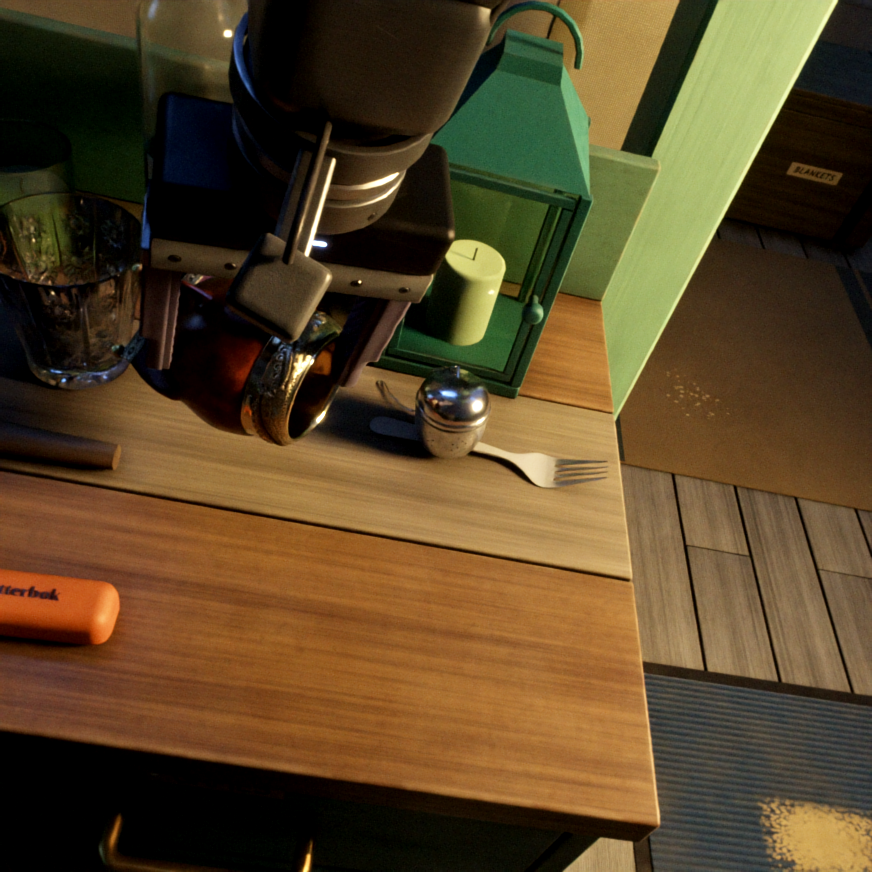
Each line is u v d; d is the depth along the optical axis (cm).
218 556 47.8
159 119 29.4
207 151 29.3
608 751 44.7
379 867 54.2
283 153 26.0
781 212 257.3
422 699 44.5
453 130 48.5
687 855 127.9
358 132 25.7
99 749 40.2
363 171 26.4
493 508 54.3
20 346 55.4
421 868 53.8
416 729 43.4
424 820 47.2
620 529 55.3
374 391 59.2
